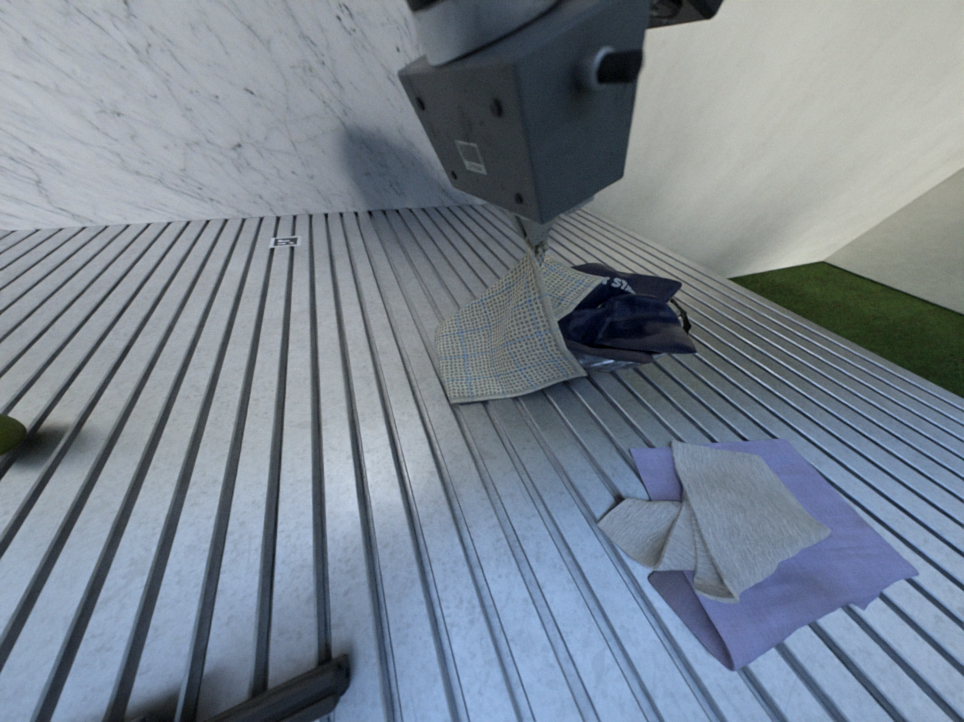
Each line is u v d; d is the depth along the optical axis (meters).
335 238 0.564
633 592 0.200
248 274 0.451
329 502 0.221
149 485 0.223
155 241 0.523
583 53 0.089
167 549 0.200
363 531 0.210
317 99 0.487
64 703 0.146
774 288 1.879
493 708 0.153
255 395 0.288
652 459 0.261
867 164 1.252
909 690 0.167
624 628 0.179
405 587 0.187
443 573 0.194
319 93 0.481
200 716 0.146
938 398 0.344
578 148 0.117
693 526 0.210
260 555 0.195
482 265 0.518
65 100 0.405
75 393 0.278
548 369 0.272
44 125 0.419
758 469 0.247
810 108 0.881
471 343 0.319
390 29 0.444
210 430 0.258
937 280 1.790
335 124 0.524
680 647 0.174
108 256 0.466
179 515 0.216
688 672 0.174
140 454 0.239
